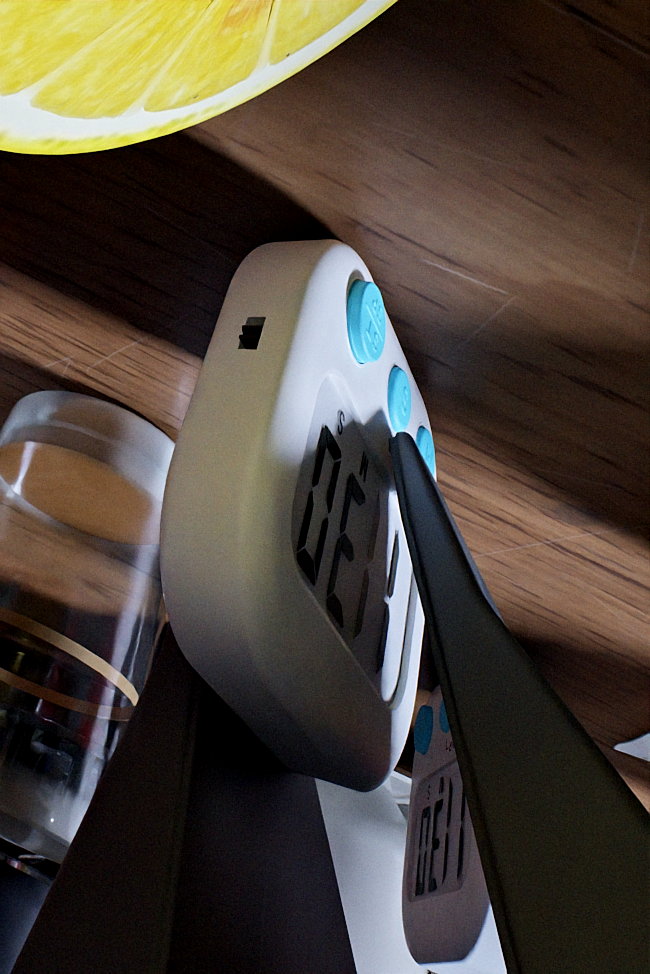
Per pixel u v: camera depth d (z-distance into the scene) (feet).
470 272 0.403
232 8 0.216
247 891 0.325
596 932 0.227
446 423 0.492
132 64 0.212
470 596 0.319
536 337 0.417
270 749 0.361
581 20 0.299
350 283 0.386
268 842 0.350
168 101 0.242
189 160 0.418
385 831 0.885
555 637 0.627
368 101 0.356
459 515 0.557
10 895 1.074
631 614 0.565
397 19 0.325
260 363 0.336
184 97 0.245
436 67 0.333
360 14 0.262
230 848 0.325
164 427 0.619
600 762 0.258
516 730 0.275
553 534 0.532
